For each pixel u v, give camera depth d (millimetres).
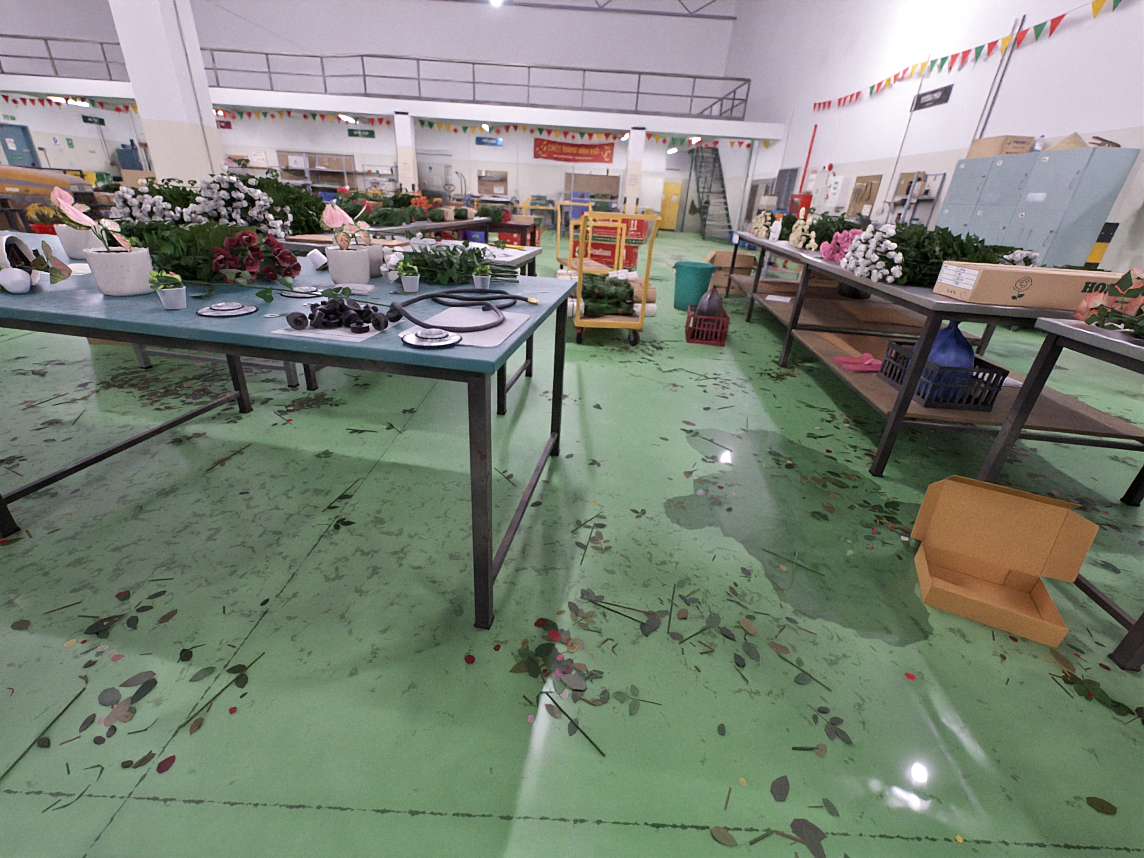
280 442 2179
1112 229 4812
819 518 1875
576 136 15721
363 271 1573
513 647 1267
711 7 17328
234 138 15913
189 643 1223
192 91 5451
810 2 11523
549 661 1230
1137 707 1207
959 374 2181
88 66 16779
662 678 1209
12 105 14601
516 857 867
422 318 1234
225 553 1521
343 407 2555
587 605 1412
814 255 3439
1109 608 1366
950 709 1177
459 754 1020
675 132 12658
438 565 1526
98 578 1400
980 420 2102
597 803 952
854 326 3703
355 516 1727
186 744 1007
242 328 1063
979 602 1418
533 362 3417
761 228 5130
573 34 17726
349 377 2953
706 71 18130
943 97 7112
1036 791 1018
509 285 1743
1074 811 987
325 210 1549
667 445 2369
